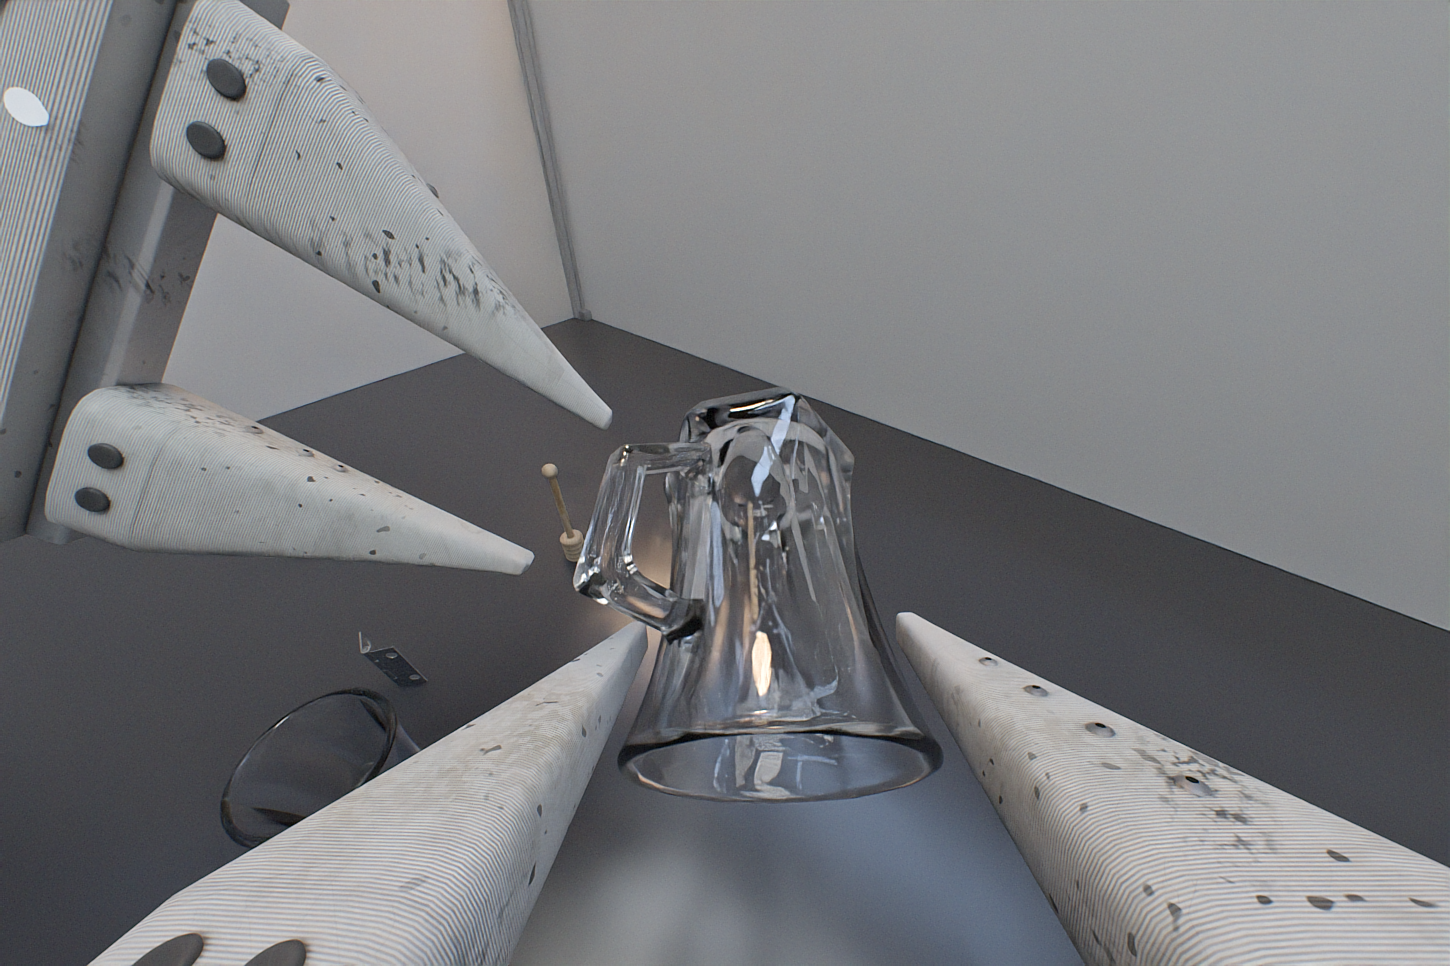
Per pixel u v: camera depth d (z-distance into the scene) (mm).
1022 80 360
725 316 682
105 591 378
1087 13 322
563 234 790
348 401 630
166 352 78
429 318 77
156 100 62
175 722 298
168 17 60
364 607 371
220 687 317
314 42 487
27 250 60
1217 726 310
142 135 63
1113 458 462
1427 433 325
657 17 510
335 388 640
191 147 61
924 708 317
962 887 243
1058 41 337
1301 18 271
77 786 268
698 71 514
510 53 631
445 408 620
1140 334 398
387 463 522
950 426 553
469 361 737
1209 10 290
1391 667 346
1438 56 251
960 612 379
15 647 336
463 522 98
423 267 73
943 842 258
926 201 445
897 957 222
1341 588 402
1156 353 398
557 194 755
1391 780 285
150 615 361
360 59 520
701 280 674
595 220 745
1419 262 290
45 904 228
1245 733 307
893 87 413
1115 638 363
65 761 279
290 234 68
